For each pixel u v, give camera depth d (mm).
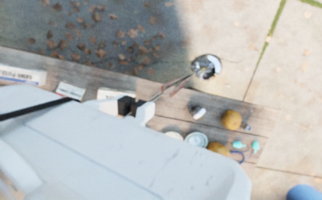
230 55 1515
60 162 85
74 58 1370
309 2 1498
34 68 621
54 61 624
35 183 70
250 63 1549
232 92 1585
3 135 101
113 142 97
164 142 99
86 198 70
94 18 1326
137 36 1399
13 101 132
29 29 1305
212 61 296
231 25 1464
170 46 1443
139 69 1446
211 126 747
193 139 736
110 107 161
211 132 749
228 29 1468
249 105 743
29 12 1283
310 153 1817
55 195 62
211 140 756
